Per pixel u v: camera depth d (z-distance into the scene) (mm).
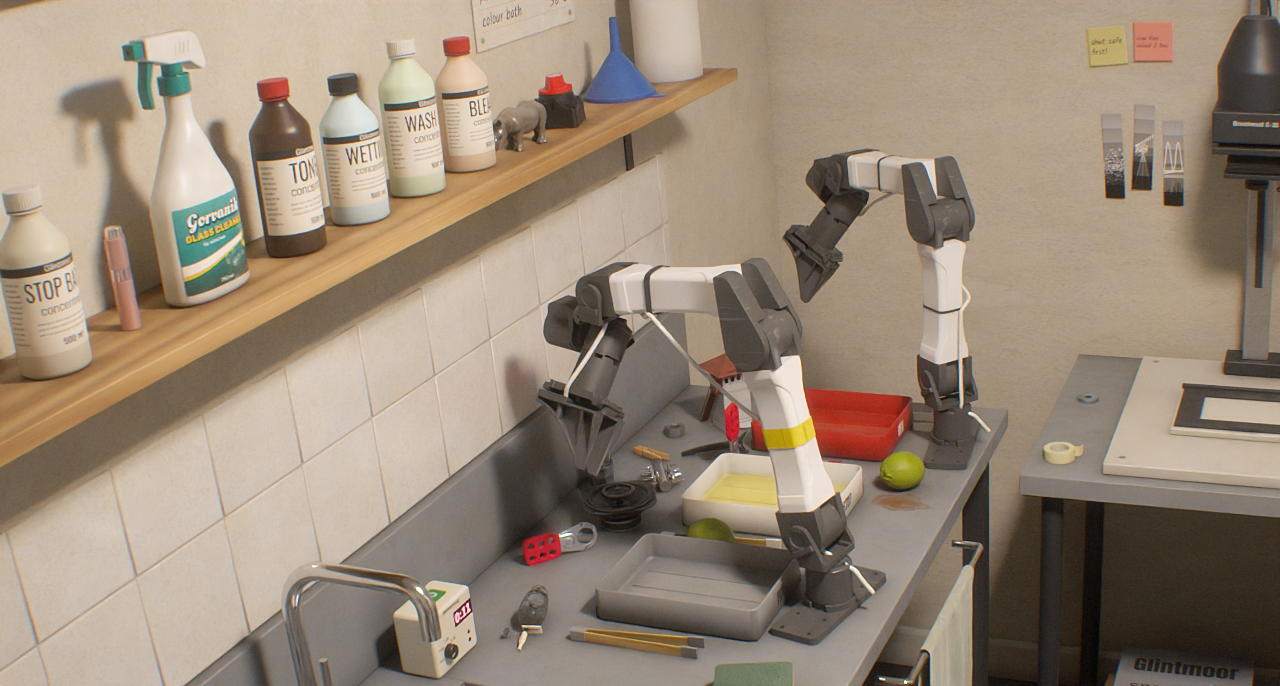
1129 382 2946
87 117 1465
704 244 2930
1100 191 2984
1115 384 2943
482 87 1923
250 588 1747
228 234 1506
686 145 2822
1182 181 2905
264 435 1757
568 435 2070
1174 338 3023
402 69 1798
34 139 1402
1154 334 3038
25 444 1197
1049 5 2896
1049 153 3000
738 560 2133
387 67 1939
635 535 2284
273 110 1587
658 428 2670
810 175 2668
